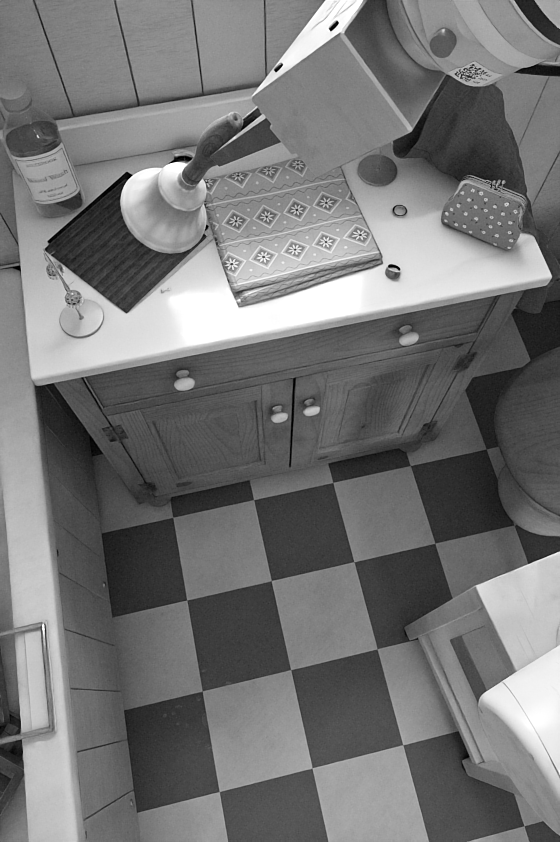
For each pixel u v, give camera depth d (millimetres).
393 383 1245
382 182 1024
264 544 1618
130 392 1044
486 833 1388
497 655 1285
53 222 999
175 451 1328
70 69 921
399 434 1522
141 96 985
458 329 1099
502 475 1640
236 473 1508
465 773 1430
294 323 933
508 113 1184
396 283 959
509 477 1563
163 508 1652
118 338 924
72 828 907
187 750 1446
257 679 1502
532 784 693
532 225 994
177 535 1626
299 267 955
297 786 1420
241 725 1465
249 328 930
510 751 712
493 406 1759
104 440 1182
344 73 344
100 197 1015
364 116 360
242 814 1400
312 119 379
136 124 993
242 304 943
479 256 977
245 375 1079
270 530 1631
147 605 1563
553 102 1183
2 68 897
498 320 1097
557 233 1576
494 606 961
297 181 1007
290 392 1173
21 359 1181
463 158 955
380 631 1541
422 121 932
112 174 1035
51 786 926
